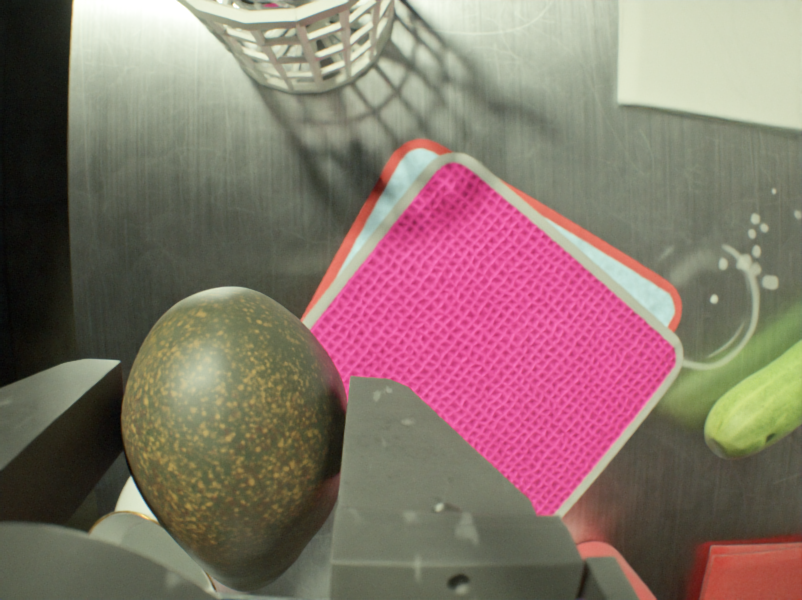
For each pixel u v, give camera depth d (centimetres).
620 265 35.8
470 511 9.9
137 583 5.5
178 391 12.7
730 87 35.0
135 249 34.2
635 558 38.3
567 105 34.9
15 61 113.5
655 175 35.7
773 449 38.2
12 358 120.0
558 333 35.8
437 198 34.6
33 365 120.4
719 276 36.6
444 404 35.8
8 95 114.2
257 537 13.8
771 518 38.8
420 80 34.3
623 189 35.6
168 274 34.5
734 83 35.0
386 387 15.1
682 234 36.2
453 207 34.7
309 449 13.7
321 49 33.7
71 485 12.2
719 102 35.1
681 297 36.6
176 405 12.6
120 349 34.7
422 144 34.4
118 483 35.5
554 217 35.3
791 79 34.3
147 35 32.9
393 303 35.0
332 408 14.8
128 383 14.0
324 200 34.6
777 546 38.5
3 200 116.7
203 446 12.6
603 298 35.8
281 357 13.7
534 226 35.1
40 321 119.6
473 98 34.6
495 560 7.6
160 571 5.9
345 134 34.3
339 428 15.0
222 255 34.6
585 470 36.9
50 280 118.9
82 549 5.6
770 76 34.7
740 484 38.3
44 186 116.9
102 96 33.1
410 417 13.4
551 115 34.9
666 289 36.1
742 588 38.0
